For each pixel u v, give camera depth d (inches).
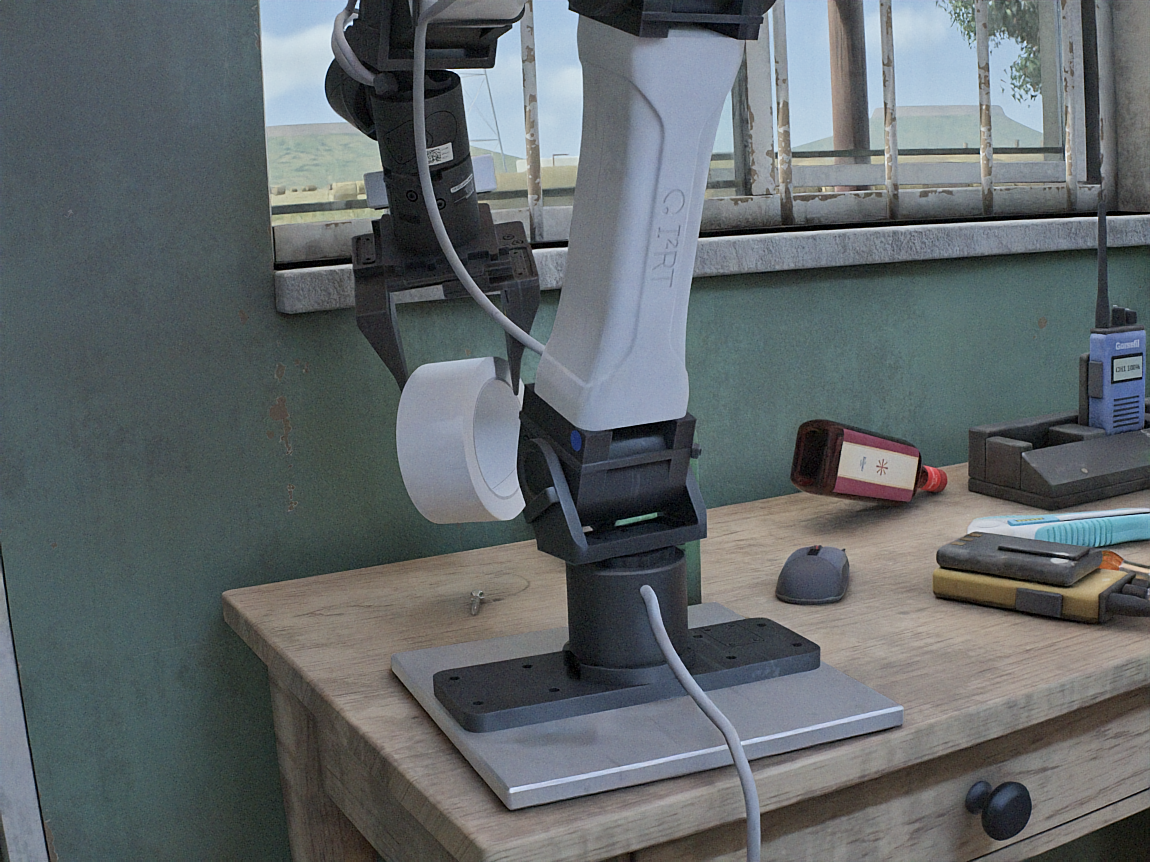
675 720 27.30
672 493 29.23
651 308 26.95
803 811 28.24
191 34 38.17
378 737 28.30
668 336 27.46
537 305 35.82
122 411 38.84
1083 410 46.75
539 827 23.98
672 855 26.90
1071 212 59.58
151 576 39.85
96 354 38.29
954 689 29.11
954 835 30.39
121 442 38.95
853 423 50.39
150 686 40.25
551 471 28.10
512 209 47.72
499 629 34.88
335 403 41.66
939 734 27.61
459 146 34.51
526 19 44.37
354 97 35.32
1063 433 46.10
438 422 35.41
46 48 36.43
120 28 37.26
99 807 39.99
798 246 47.13
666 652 27.29
